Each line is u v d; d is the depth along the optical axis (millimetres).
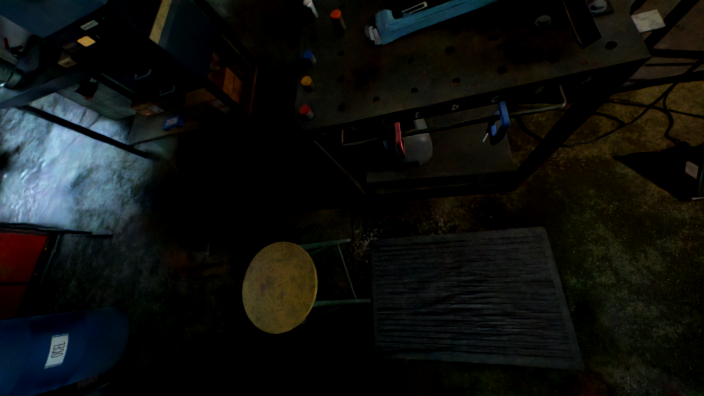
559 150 1212
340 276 1377
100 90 2268
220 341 1496
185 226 1882
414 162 1225
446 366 1099
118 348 1676
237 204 1779
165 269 1816
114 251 2062
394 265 1296
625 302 975
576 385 950
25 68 1554
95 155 2628
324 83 692
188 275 1729
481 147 1141
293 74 2002
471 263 1184
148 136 2108
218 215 1807
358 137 1615
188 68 1328
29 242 1855
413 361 1145
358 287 1327
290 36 1784
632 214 1049
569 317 1011
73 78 1337
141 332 1712
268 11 1610
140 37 1146
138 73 1358
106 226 2198
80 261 2169
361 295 1309
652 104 1063
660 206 1027
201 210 1878
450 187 1143
